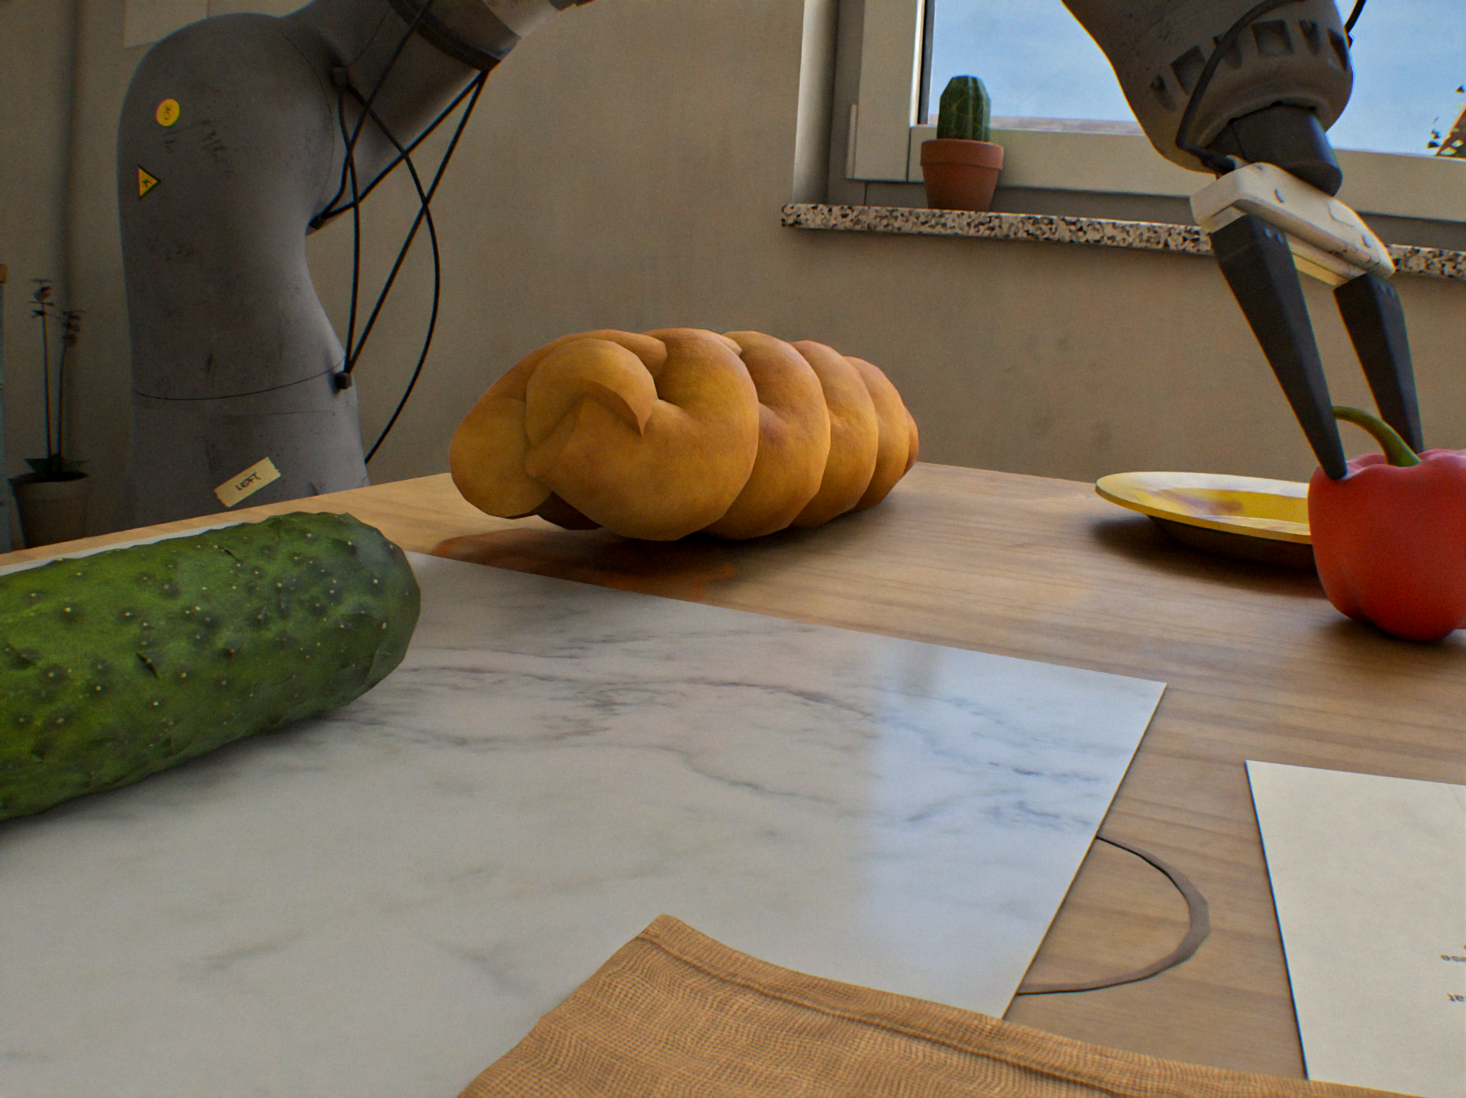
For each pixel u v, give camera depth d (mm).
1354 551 426
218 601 241
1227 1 468
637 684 333
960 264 1338
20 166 1831
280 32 795
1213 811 269
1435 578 406
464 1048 165
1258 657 400
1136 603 467
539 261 1555
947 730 311
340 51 850
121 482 1964
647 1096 151
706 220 1453
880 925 210
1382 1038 176
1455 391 1147
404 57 823
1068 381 1310
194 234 774
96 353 1948
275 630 251
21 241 1861
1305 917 217
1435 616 412
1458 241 1206
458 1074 159
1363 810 269
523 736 288
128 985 169
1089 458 1314
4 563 412
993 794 271
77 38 1874
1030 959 200
